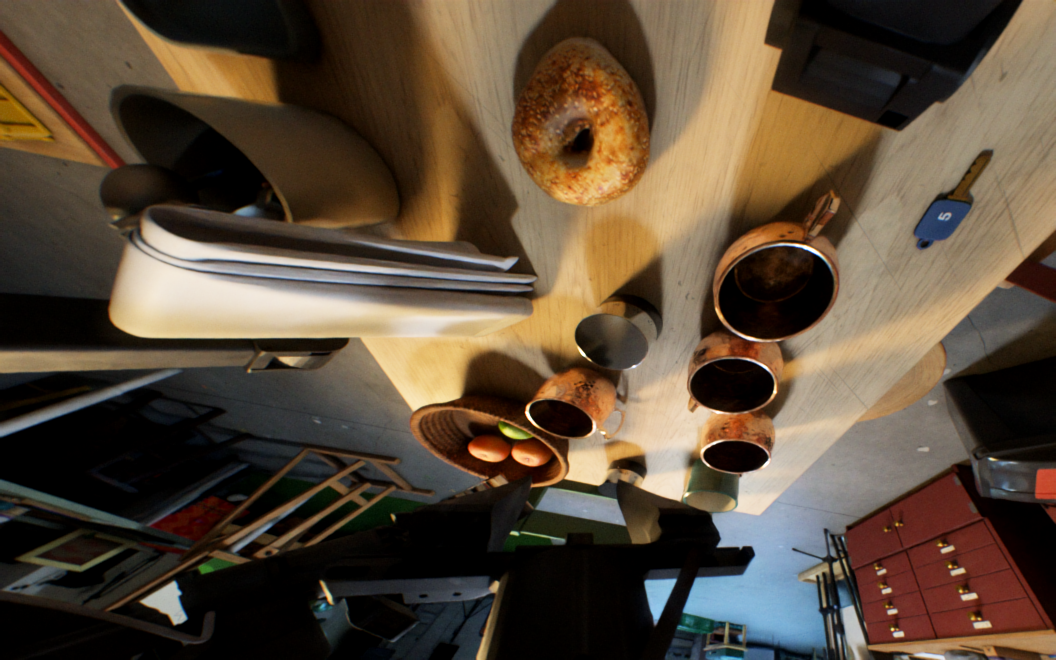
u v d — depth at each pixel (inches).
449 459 22.05
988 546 46.33
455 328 13.23
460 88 8.98
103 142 34.58
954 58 4.33
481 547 5.49
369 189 10.33
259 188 10.22
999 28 4.64
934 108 8.03
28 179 39.36
